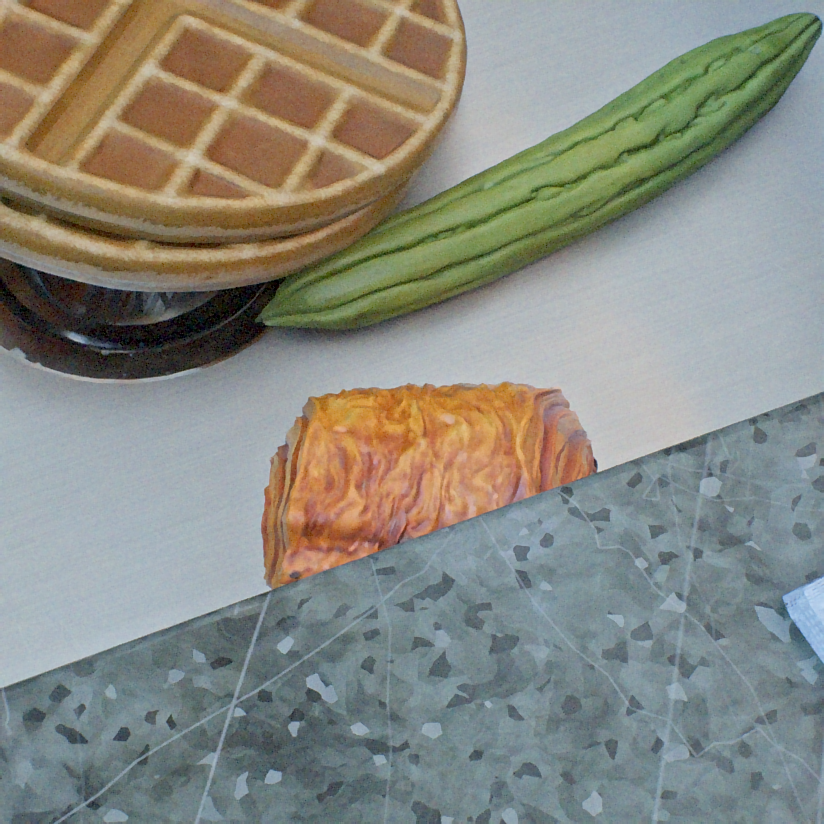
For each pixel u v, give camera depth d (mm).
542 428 454
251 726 242
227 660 245
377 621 247
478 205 501
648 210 537
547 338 524
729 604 247
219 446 515
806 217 535
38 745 242
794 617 242
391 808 239
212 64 481
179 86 470
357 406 462
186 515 508
